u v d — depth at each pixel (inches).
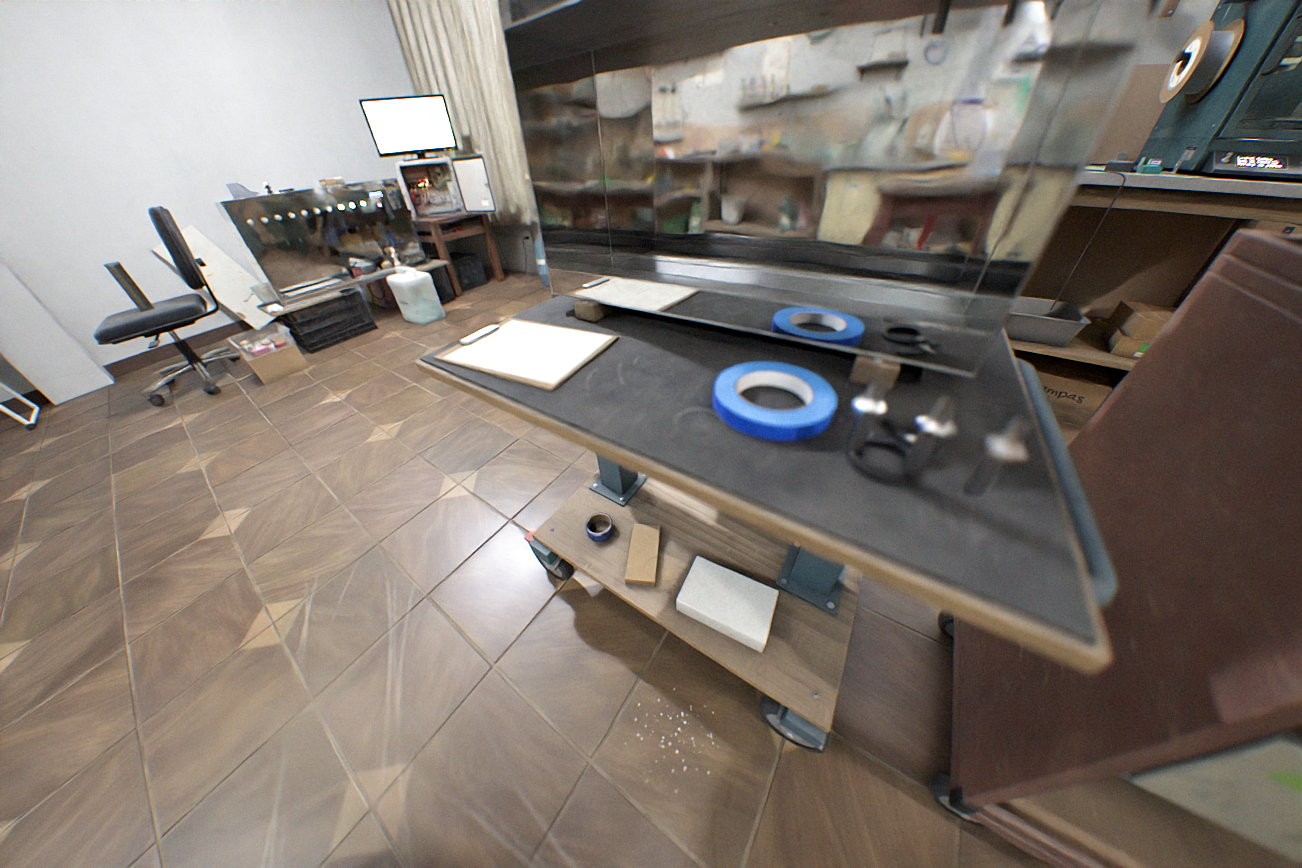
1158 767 10.33
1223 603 9.62
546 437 55.68
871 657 29.18
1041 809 17.07
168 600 36.08
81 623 33.88
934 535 9.73
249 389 75.42
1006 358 17.12
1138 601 12.47
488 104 104.77
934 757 23.71
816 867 20.14
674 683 28.75
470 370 19.37
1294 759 7.71
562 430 15.16
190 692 28.93
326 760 25.30
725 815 22.36
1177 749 9.60
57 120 67.72
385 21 110.64
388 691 29.06
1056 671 15.08
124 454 58.59
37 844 20.54
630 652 30.83
